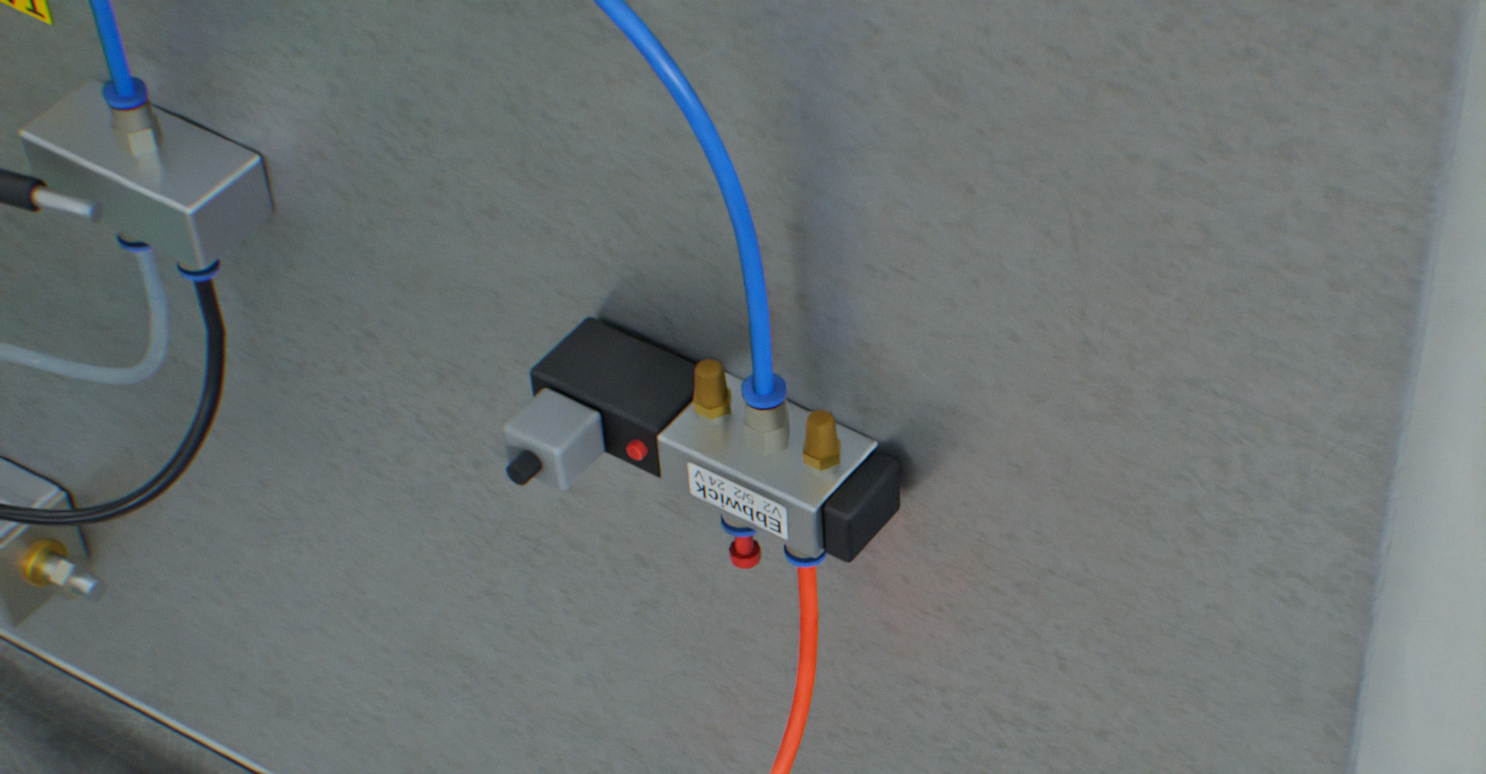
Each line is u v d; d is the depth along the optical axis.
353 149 0.944
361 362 1.023
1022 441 0.853
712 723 1.050
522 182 0.906
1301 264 0.747
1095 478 0.846
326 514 1.105
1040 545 0.880
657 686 1.055
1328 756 0.869
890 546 0.922
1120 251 0.780
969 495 0.883
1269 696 0.866
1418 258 0.724
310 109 0.943
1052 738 0.940
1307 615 0.833
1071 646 0.903
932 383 0.859
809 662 0.948
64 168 0.977
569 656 1.075
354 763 1.227
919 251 0.824
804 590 0.927
